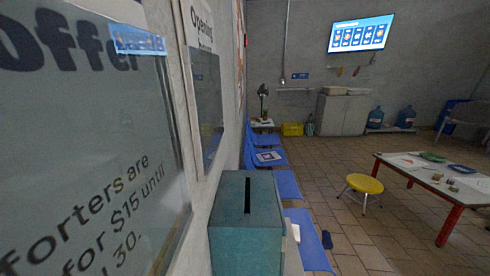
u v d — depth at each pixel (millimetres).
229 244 413
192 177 297
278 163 2110
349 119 3821
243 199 472
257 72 3916
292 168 2828
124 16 128
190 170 287
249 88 4048
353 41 3485
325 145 3612
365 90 3637
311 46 3708
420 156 2105
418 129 3977
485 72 3862
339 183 2470
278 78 3952
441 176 1693
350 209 2041
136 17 140
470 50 3726
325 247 1621
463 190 1592
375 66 3830
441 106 4119
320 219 1909
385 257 1572
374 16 3283
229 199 473
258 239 404
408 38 3646
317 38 3654
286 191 1649
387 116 4221
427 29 3595
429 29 3595
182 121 254
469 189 1606
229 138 820
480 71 3860
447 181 1664
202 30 326
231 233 400
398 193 2298
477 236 1802
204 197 375
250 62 3844
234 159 1075
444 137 3904
